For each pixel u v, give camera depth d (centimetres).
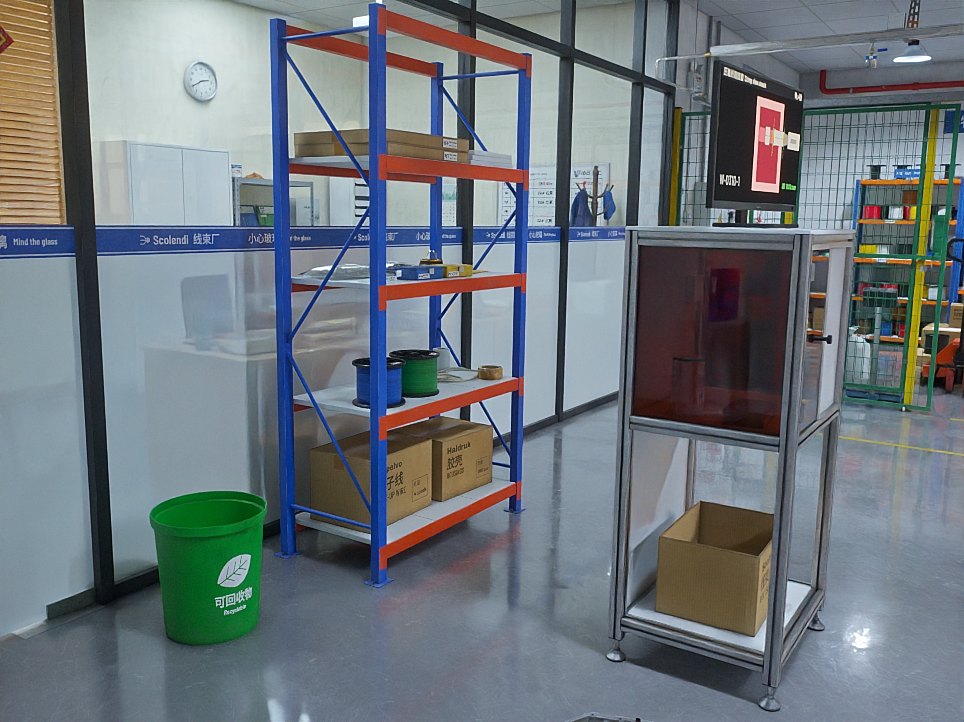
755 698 238.8
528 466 458.2
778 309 221.2
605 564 329.8
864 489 428.8
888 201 958.9
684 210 722.7
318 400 323.6
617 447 248.7
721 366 230.8
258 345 339.4
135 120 636.9
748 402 228.4
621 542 251.8
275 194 311.9
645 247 238.9
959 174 918.2
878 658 262.0
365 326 392.4
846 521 382.2
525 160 363.3
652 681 246.6
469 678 246.5
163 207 615.0
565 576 318.0
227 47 700.1
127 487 295.7
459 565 326.3
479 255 465.9
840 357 265.4
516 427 381.0
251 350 336.6
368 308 392.9
